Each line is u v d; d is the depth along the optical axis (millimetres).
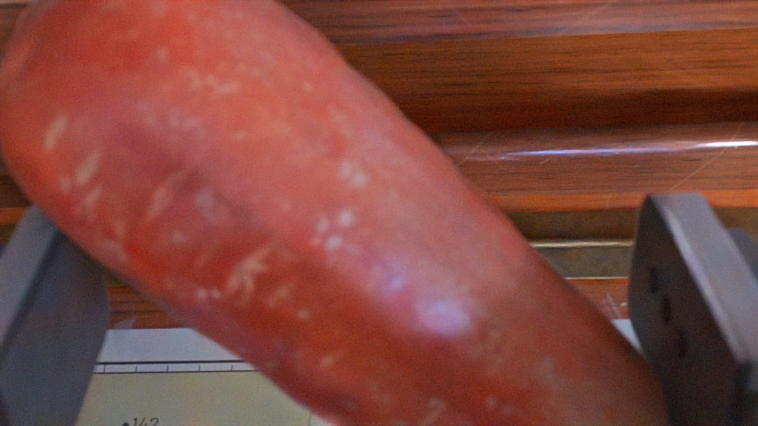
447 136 379
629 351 123
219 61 103
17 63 106
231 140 102
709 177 380
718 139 365
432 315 107
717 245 115
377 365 108
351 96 111
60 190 106
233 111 102
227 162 102
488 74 437
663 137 368
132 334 375
